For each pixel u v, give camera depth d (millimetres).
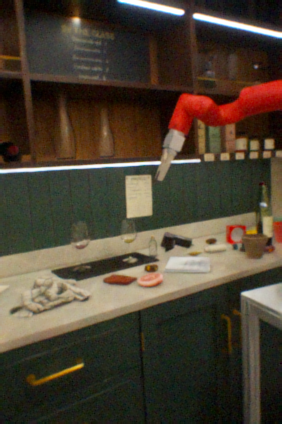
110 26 1598
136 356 1138
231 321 1365
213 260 1530
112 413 1103
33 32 1422
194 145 1597
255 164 2213
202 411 1336
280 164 2367
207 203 2025
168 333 1211
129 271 1441
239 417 1444
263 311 1038
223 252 1654
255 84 1776
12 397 929
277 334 1544
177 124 1214
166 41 1679
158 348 1194
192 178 1949
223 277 1314
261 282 1442
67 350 1001
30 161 1218
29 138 1200
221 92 1650
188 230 1958
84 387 1049
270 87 1040
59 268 1511
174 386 1248
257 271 1415
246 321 1115
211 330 1322
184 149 1663
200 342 1297
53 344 981
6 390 919
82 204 1613
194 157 1598
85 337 1033
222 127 1775
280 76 2131
